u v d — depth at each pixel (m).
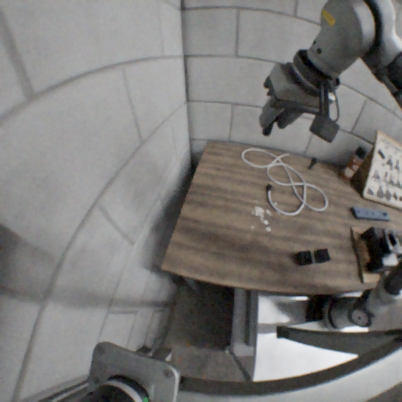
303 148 0.644
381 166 0.409
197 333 0.862
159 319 0.701
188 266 0.367
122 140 0.288
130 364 0.054
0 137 0.066
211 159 0.639
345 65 0.077
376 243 0.281
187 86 0.556
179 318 0.933
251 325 0.657
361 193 0.493
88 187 0.224
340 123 0.476
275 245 0.393
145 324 0.516
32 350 0.076
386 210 0.436
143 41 0.228
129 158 0.331
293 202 0.486
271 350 0.328
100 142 0.230
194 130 0.726
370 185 0.457
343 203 0.475
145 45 0.241
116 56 0.185
